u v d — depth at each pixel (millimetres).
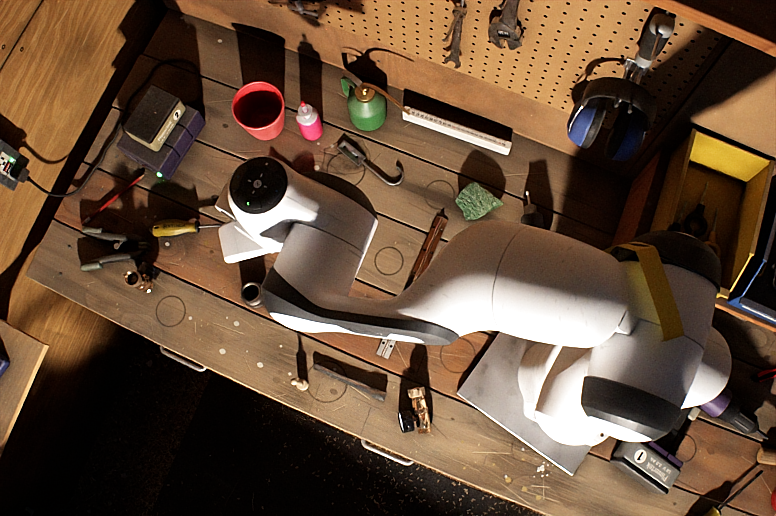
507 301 671
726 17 596
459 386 1362
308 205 818
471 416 1347
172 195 1480
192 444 2214
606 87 1027
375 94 1423
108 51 1533
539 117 1375
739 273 1108
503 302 674
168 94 1402
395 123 1506
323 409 1358
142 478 2191
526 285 659
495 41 1091
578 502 1297
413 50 1285
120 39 1559
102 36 1487
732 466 1301
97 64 1512
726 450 1309
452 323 720
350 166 1483
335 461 2190
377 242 1440
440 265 721
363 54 1434
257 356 1388
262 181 807
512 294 667
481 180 1468
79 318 1852
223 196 960
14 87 1273
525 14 1034
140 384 2269
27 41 1257
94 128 1600
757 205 1128
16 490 1798
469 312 704
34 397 1750
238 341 1397
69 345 1847
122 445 2218
